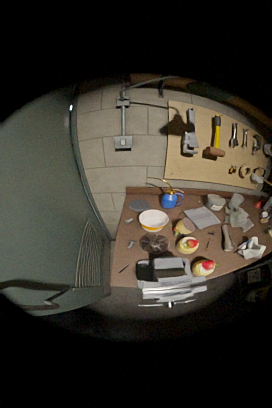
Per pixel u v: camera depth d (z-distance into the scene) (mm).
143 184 652
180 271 216
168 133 371
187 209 555
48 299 102
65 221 422
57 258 290
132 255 341
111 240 1304
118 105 223
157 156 501
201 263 253
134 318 379
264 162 350
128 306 542
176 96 156
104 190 690
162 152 479
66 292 212
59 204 386
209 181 583
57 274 240
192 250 313
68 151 395
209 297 520
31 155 176
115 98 186
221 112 180
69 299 190
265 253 230
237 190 634
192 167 519
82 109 223
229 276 704
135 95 172
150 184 651
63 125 250
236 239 356
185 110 233
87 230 653
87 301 286
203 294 585
